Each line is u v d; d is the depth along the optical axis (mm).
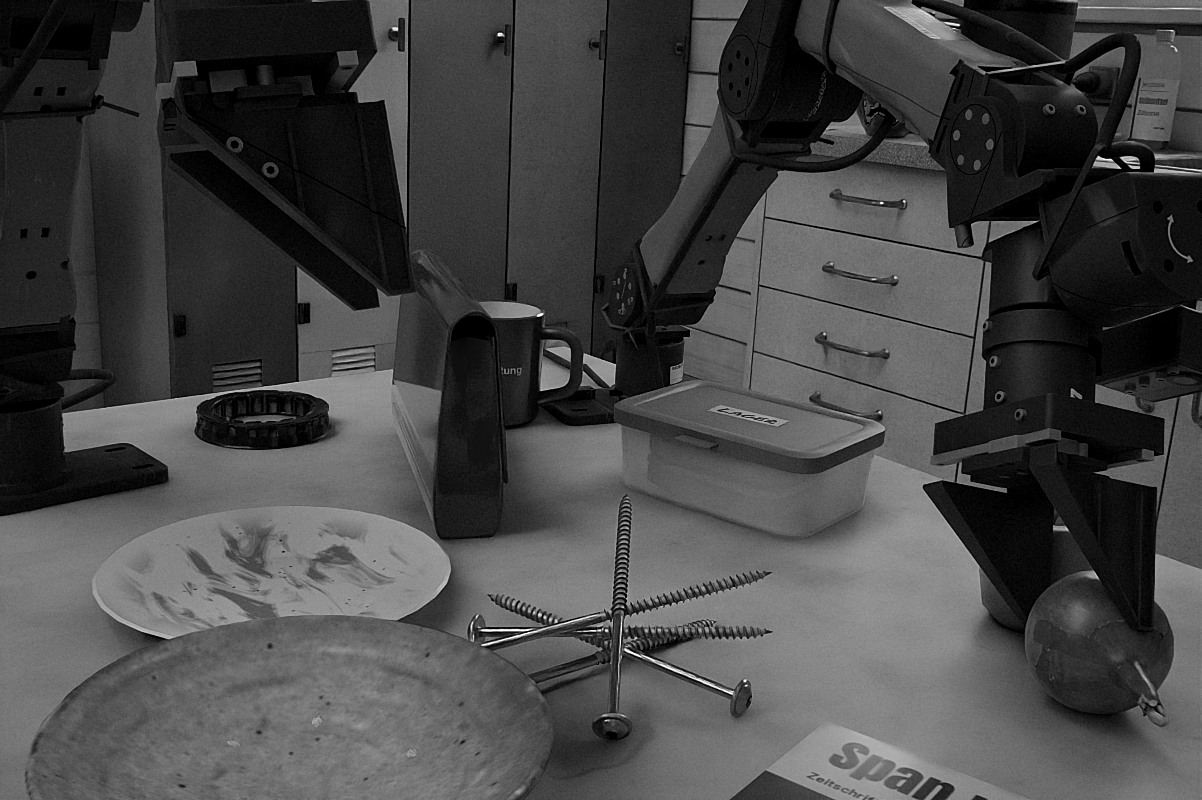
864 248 2461
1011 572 697
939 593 798
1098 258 615
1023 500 708
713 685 642
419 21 3030
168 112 452
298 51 451
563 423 1106
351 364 3146
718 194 943
